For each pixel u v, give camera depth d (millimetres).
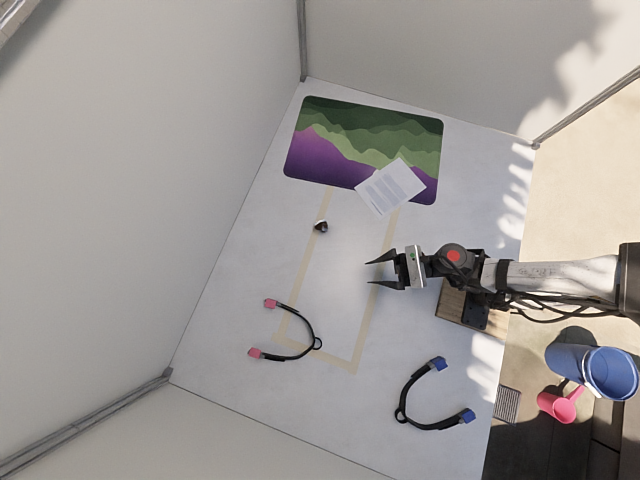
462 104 748
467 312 631
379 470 570
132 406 489
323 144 778
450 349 632
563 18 487
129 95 295
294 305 663
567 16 482
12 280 243
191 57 365
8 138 206
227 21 411
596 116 1704
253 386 616
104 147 288
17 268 244
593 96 598
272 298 668
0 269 231
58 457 336
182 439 454
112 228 336
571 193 1563
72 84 237
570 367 1174
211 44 395
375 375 619
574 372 1156
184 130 404
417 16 575
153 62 310
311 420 596
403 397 586
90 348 368
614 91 559
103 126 279
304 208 730
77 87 242
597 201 1548
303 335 644
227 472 418
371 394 609
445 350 631
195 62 376
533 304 463
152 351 534
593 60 533
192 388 616
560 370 1238
